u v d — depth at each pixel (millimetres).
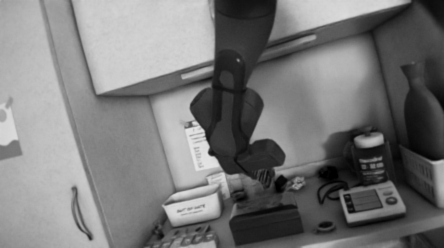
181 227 980
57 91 751
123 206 890
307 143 1174
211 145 647
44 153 781
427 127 668
